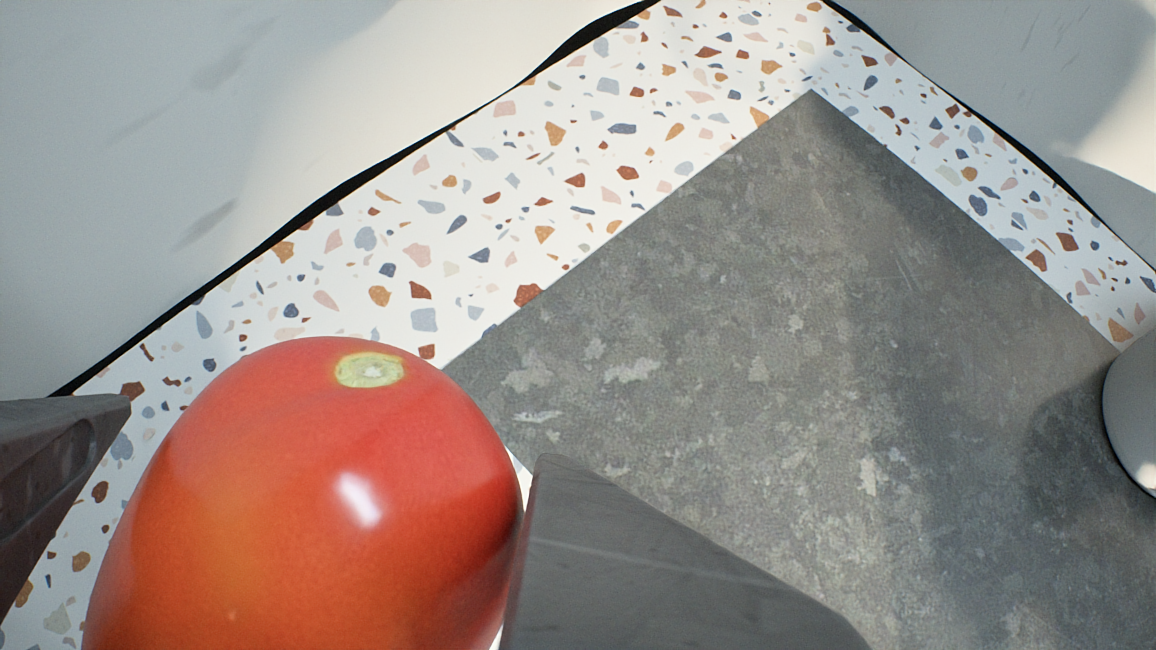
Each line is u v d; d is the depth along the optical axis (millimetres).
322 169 424
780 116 483
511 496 99
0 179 272
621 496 90
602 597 60
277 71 352
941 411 399
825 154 472
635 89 487
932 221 454
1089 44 409
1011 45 449
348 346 101
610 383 396
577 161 458
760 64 504
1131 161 427
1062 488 382
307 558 82
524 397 390
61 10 247
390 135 440
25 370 351
